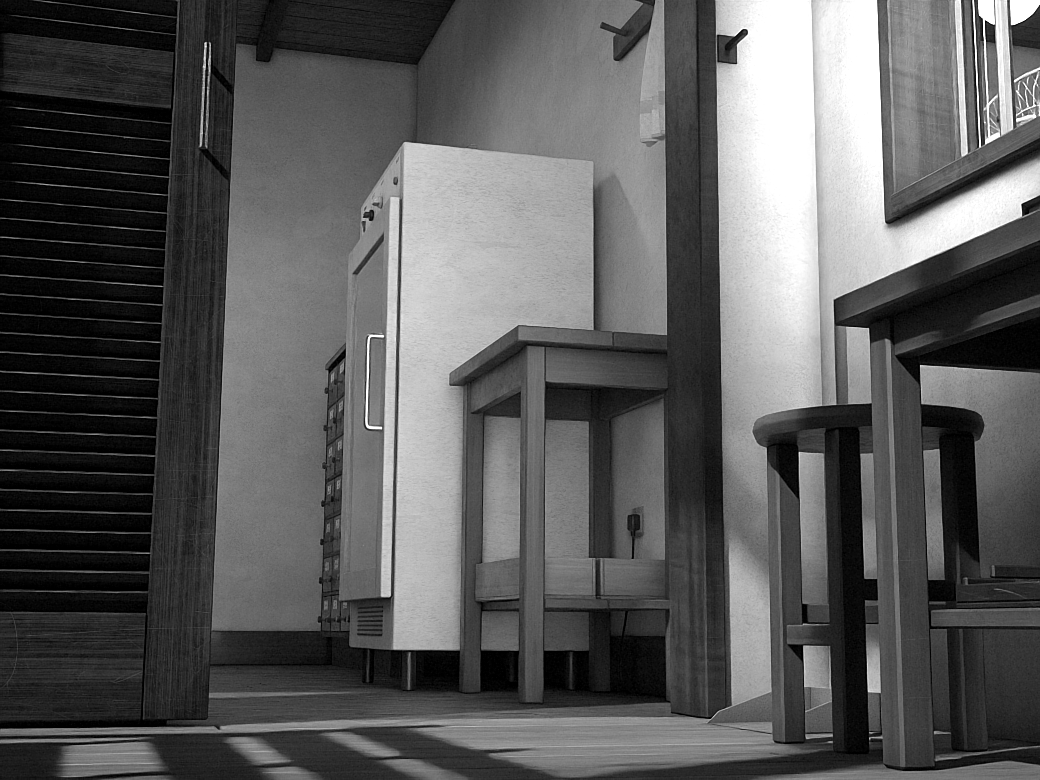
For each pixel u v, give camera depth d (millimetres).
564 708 2874
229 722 2385
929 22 2584
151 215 2384
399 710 2762
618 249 3882
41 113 2358
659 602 3141
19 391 2280
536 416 3122
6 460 2265
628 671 3599
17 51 2356
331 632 5761
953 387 2321
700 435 2659
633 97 3833
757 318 2729
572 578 3164
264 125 6383
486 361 3353
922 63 2566
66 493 2276
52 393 2293
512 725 2354
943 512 1973
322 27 6225
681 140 2825
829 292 2736
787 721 2017
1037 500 2099
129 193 2377
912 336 1677
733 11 2819
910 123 2539
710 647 2589
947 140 2556
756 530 2661
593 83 4162
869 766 1692
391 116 6560
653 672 3441
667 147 2895
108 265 2349
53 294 2330
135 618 2271
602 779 1515
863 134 2644
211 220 2404
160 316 2370
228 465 6107
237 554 6061
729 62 2792
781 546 2056
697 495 2657
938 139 2551
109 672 2248
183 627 2289
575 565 3171
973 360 1760
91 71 2385
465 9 5763
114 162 2384
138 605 2291
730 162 2765
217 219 2407
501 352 3240
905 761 1637
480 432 3617
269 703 2984
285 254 6319
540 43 4709
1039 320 1742
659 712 2754
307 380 6260
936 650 2327
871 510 2546
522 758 1760
